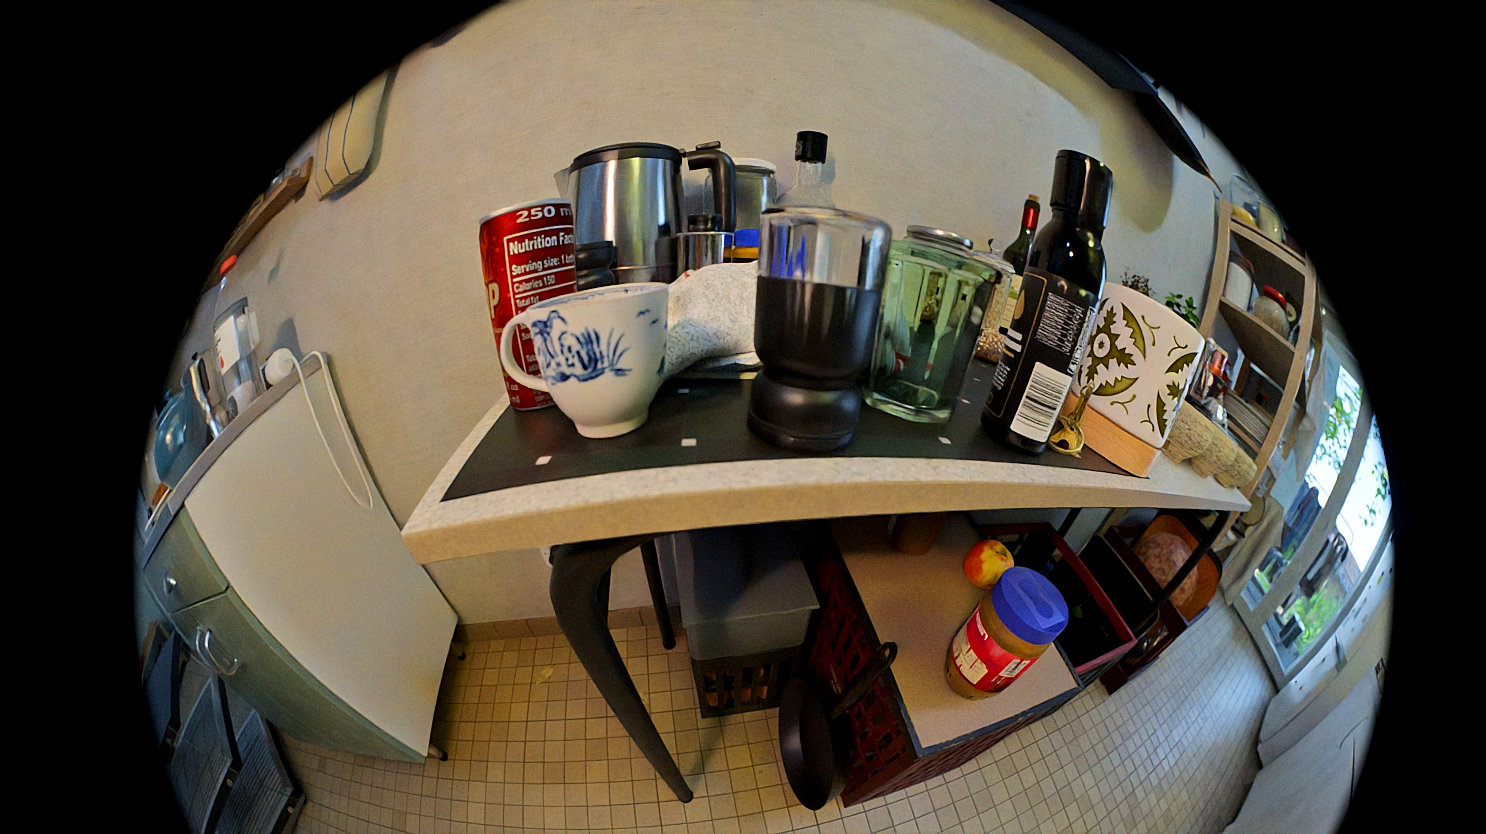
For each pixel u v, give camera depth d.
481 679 0.821
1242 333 0.355
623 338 0.122
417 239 0.245
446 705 0.751
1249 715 0.692
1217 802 0.500
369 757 0.585
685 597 0.576
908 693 0.446
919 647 0.494
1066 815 0.642
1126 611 0.799
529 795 0.651
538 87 0.132
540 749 0.729
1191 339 0.115
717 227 0.279
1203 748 0.669
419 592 0.645
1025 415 0.169
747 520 0.153
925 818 0.682
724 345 0.194
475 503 0.128
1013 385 0.165
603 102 0.194
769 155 0.312
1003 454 0.183
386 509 0.533
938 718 0.422
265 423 0.176
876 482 0.152
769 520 0.155
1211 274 0.312
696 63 0.168
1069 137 0.197
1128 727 0.789
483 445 0.158
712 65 0.174
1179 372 0.137
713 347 0.190
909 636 0.506
